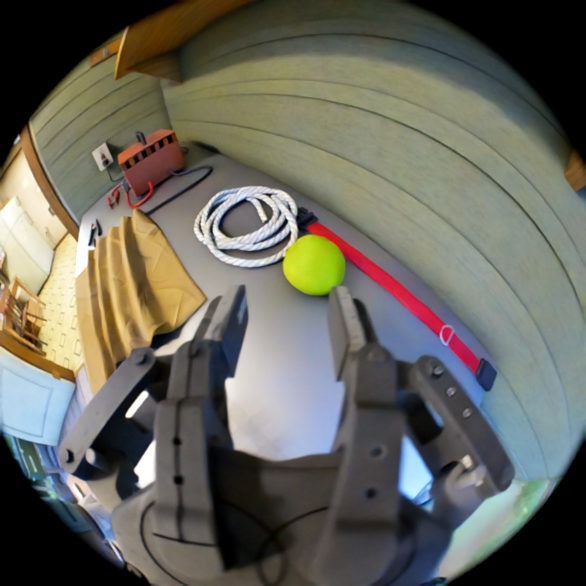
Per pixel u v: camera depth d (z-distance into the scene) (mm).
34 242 1042
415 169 179
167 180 428
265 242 293
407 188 206
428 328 242
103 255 291
